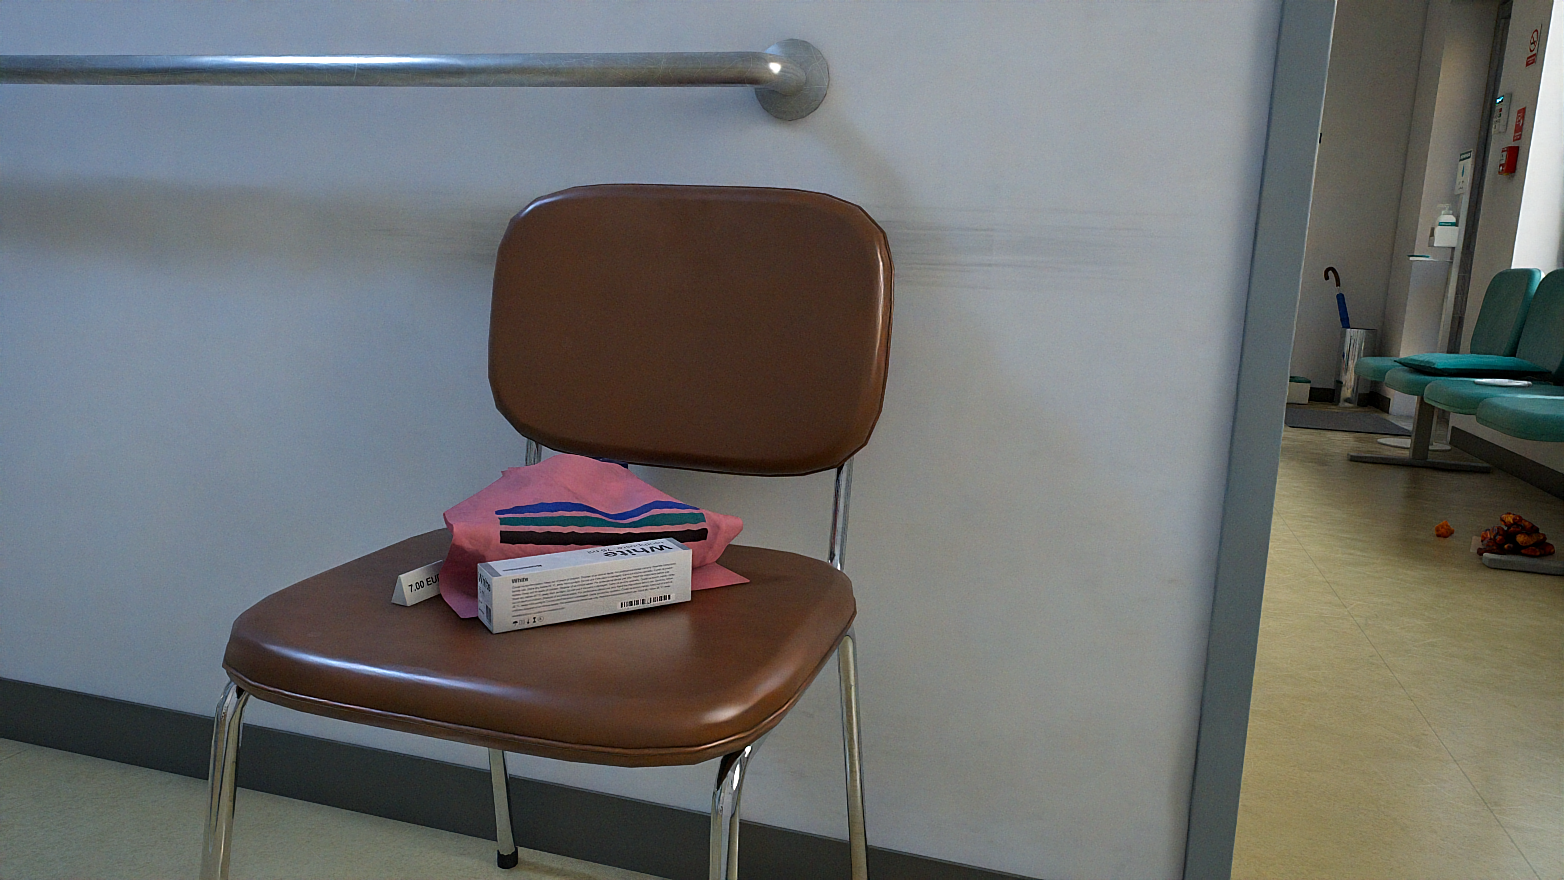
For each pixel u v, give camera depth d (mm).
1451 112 6136
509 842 1305
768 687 754
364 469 1359
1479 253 5171
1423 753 1764
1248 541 1061
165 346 1421
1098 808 1150
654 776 1300
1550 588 2792
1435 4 6364
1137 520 1098
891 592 1183
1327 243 6850
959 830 1198
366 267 1317
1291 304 1021
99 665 1532
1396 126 6656
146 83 1288
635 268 1124
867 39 1109
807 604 908
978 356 1121
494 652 779
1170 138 1040
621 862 1323
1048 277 1090
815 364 1062
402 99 1272
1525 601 2663
